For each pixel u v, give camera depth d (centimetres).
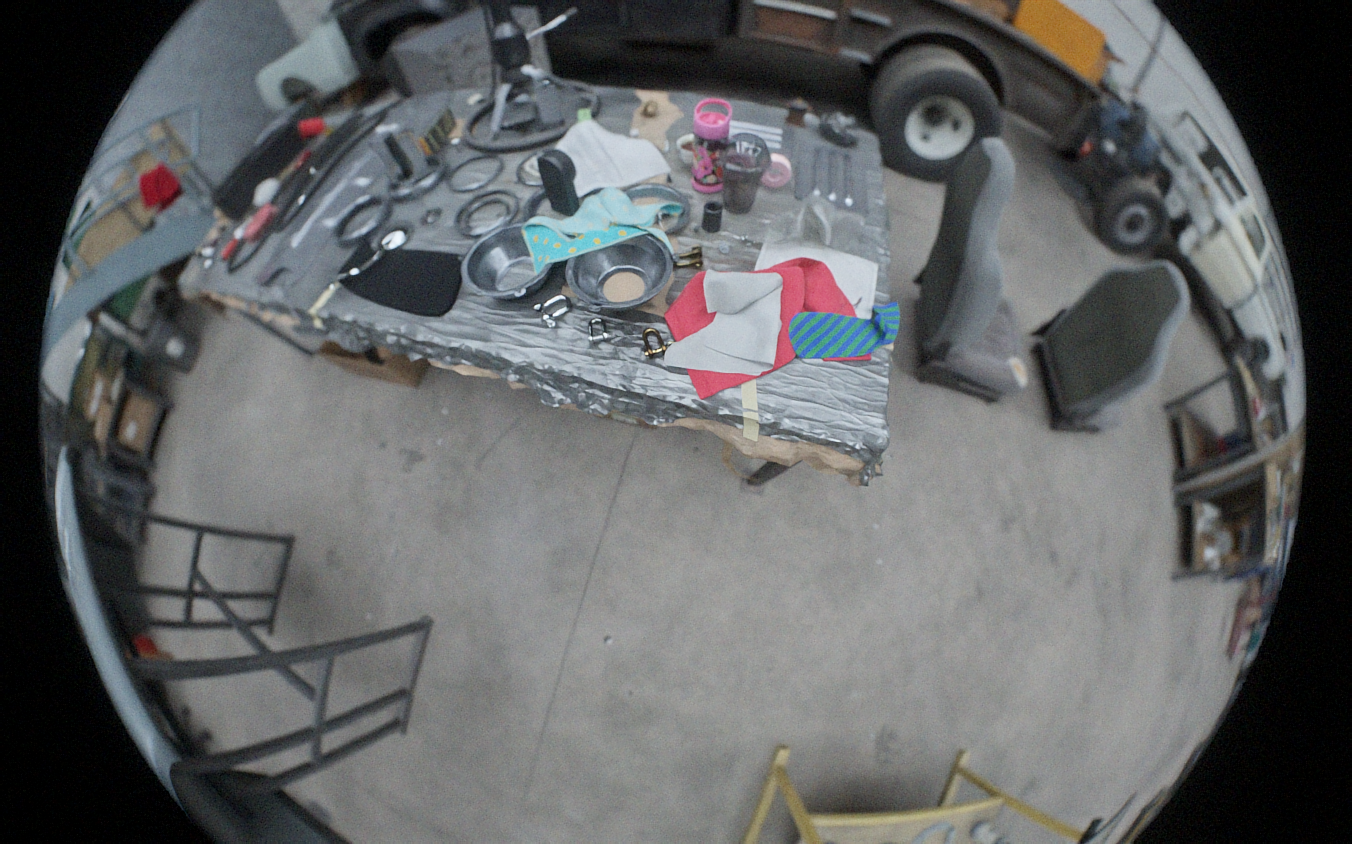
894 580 116.4
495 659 106.5
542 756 94.9
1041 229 190.5
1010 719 92.7
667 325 57.8
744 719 101.0
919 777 88.5
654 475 130.0
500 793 88.3
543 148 77.5
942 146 176.4
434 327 58.8
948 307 104.2
